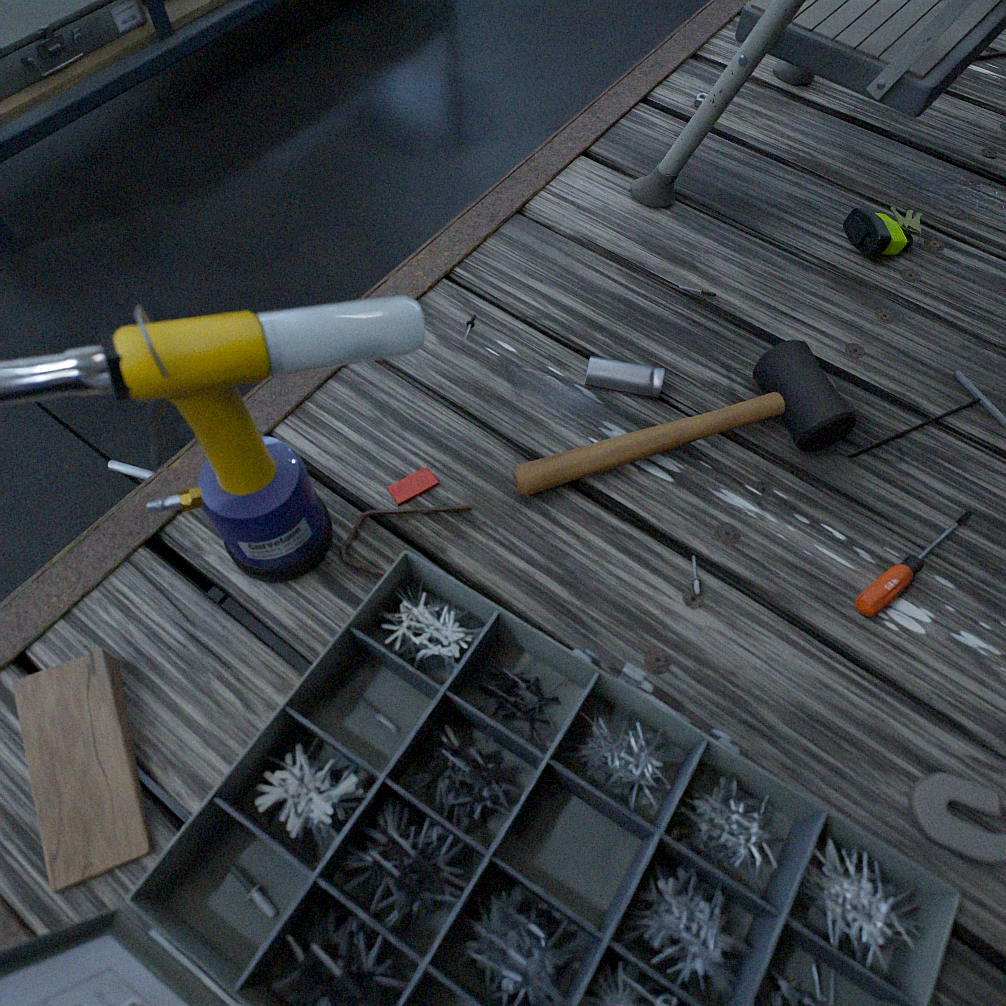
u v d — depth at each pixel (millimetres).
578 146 945
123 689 594
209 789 560
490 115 1807
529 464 681
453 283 832
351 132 1766
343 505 685
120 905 521
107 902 522
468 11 2041
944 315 817
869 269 850
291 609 633
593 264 847
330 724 580
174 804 1018
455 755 543
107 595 636
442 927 513
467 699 592
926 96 681
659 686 605
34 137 1459
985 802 546
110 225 1593
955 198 914
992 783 571
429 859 501
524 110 1819
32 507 1246
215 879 526
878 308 819
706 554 667
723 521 682
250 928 511
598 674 546
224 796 518
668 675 609
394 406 742
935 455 722
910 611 639
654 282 850
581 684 592
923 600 645
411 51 1940
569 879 529
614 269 844
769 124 983
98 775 548
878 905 491
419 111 1811
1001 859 527
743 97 1013
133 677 601
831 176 935
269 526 564
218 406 474
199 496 561
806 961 506
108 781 547
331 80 1870
